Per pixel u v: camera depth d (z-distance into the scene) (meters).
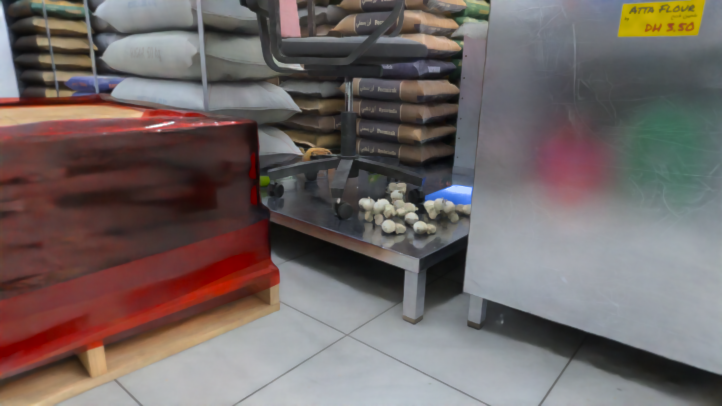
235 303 1.238
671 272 0.875
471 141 1.995
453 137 2.462
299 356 1.054
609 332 0.967
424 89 2.071
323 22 2.449
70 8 2.775
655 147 0.847
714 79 0.776
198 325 1.131
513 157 1.011
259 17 1.505
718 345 0.854
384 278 1.452
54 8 2.714
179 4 1.652
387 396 0.931
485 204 1.074
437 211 1.430
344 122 1.592
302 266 1.527
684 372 1.026
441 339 1.132
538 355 1.076
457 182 1.918
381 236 1.285
